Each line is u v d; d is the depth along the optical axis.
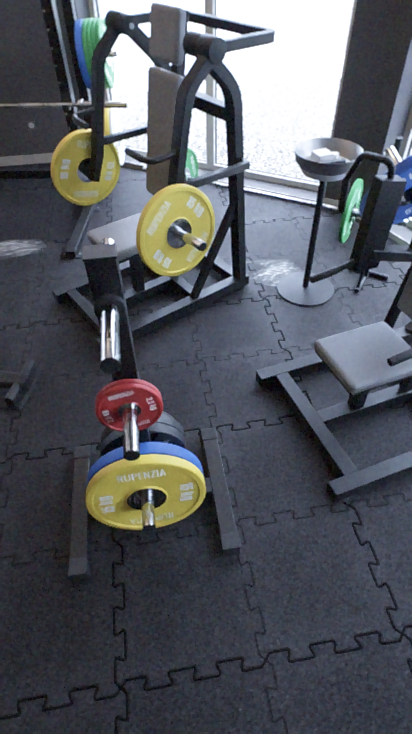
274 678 1.555
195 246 2.143
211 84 3.816
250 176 4.182
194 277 3.203
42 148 4.560
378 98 3.181
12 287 3.157
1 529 1.940
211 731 1.460
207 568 1.812
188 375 2.546
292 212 3.833
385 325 2.119
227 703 1.509
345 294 3.035
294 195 3.939
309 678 1.553
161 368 2.587
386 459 2.146
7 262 3.377
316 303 2.953
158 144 2.484
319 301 2.965
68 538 1.907
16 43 3.946
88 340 2.763
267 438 2.240
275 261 3.325
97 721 1.483
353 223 3.442
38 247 3.516
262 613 1.695
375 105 3.222
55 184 2.746
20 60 4.033
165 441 1.811
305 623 1.670
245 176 4.205
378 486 2.049
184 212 2.221
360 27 2.987
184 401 2.414
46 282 3.192
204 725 1.471
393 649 1.608
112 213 3.877
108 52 2.411
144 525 1.624
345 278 3.162
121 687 1.545
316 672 1.565
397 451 2.175
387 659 1.588
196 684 1.547
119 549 1.871
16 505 2.016
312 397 2.418
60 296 2.966
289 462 2.143
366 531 1.905
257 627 1.663
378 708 1.494
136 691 1.537
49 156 4.615
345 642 1.626
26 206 3.992
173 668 1.580
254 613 1.696
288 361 2.493
